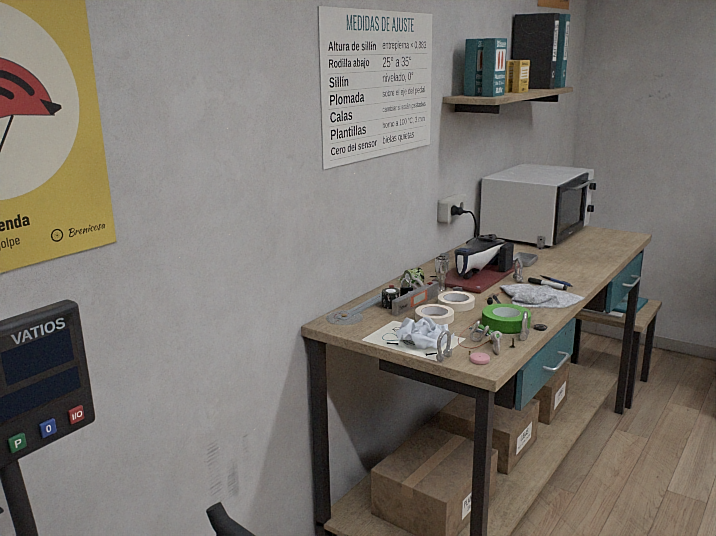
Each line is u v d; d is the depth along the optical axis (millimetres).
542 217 2637
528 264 2442
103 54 1299
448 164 2550
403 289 2112
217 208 1612
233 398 1773
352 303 2121
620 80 3534
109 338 1420
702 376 3446
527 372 1784
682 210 3525
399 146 2233
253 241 1735
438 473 2109
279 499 2018
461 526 2092
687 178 3471
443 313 2010
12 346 896
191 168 1525
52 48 1209
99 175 1330
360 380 2287
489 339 1813
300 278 1922
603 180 3720
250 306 1767
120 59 1331
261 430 1892
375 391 2384
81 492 1427
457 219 2693
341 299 2111
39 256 1255
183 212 1528
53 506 1377
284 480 2023
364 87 2014
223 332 1700
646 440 2893
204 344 1652
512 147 3031
